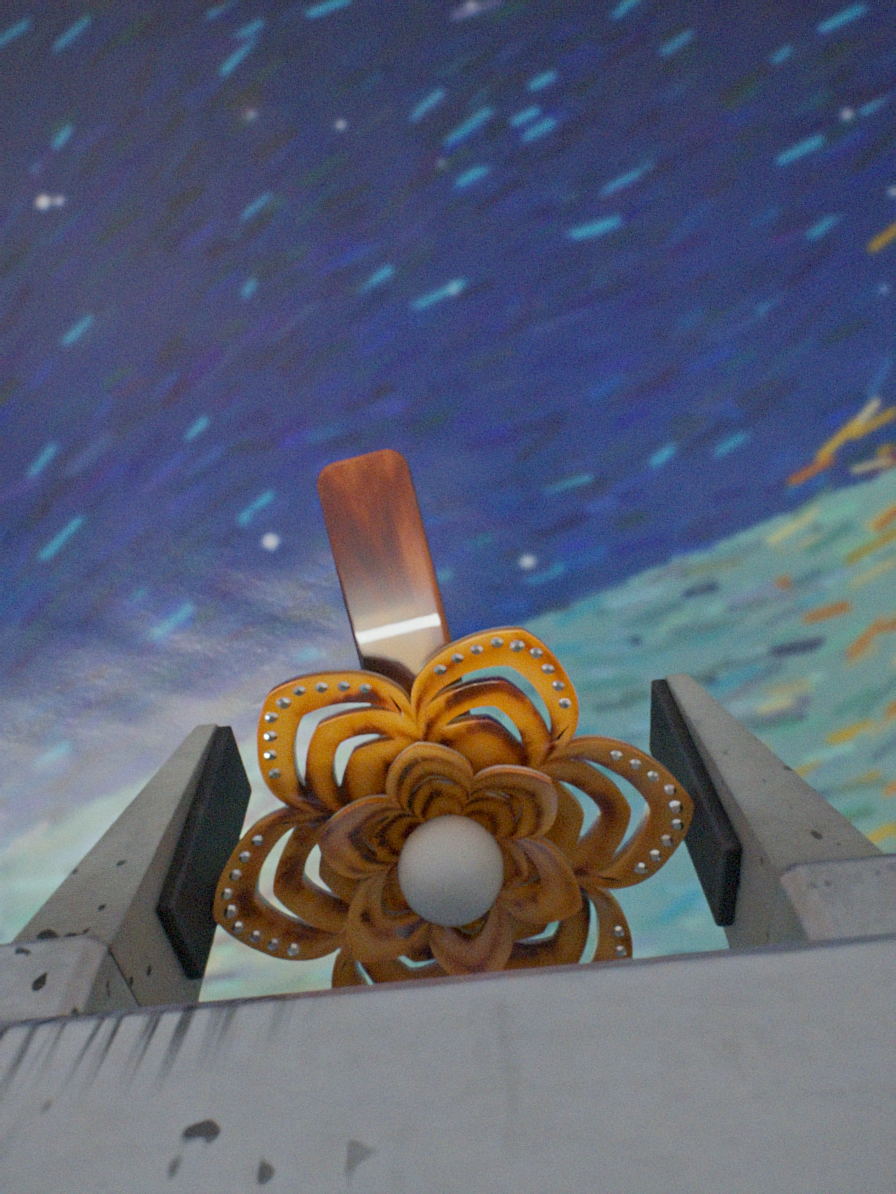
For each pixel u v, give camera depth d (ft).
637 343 0.911
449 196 0.926
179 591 0.903
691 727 0.318
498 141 0.929
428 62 0.936
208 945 0.302
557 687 0.294
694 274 0.915
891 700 0.881
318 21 0.942
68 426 0.918
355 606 0.325
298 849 0.314
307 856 0.316
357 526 0.325
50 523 0.911
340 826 0.296
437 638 0.324
